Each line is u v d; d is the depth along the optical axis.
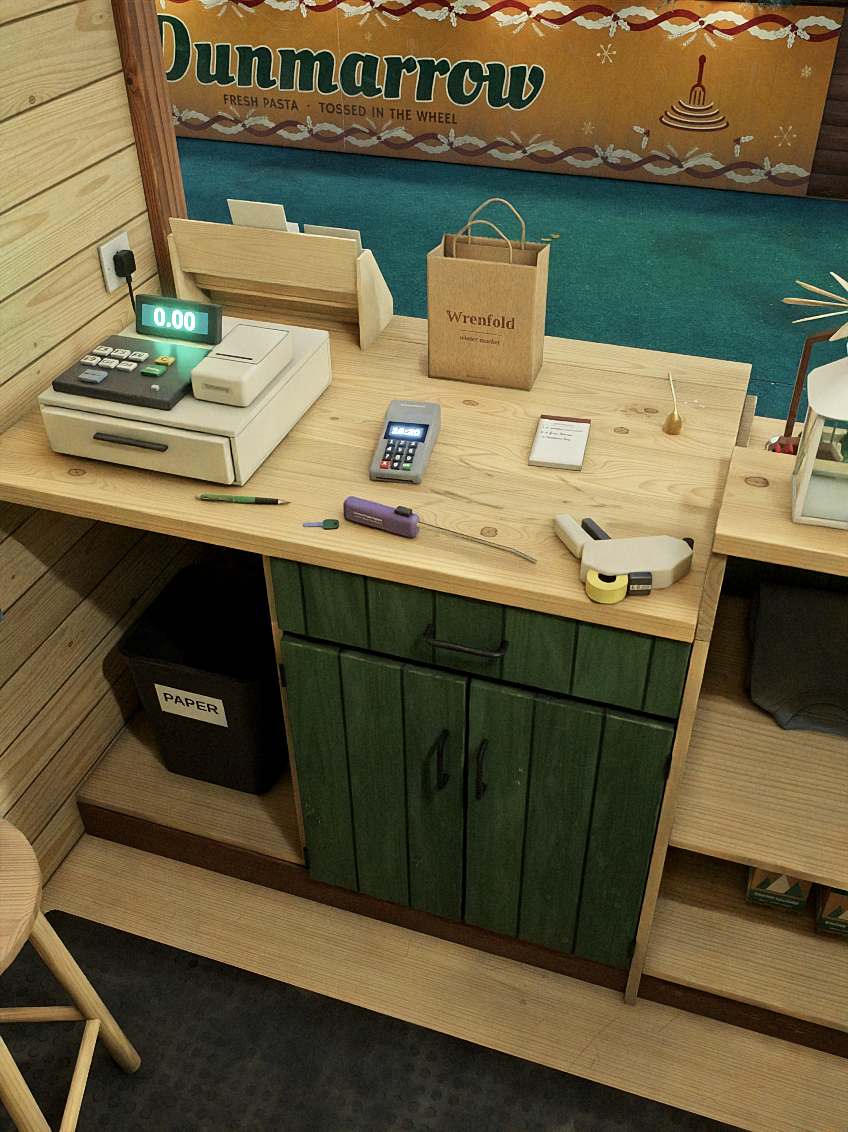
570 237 4.812
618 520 1.486
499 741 1.570
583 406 1.745
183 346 1.663
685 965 1.797
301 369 1.670
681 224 4.935
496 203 5.180
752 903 1.884
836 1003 1.741
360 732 1.662
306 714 1.679
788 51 4.853
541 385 1.804
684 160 5.278
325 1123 1.705
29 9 1.568
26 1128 1.380
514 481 1.567
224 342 1.602
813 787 1.654
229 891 2.058
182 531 1.509
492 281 1.689
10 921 1.261
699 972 1.787
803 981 1.772
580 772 1.553
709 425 1.694
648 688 1.413
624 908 1.709
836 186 5.131
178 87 5.913
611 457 1.619
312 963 1.935
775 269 4.502
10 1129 1.701
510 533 1.463
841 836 1.579
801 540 1.210
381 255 4.654
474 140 5.556
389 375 1.836
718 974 1.784
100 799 2.090
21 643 1.844
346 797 1.774
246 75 5.746
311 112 5.751
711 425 1.694
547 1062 1.786
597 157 5.405
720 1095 1.740
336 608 1.515
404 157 5.732
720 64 4.974
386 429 1.616
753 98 5.014
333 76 5.596
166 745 2.080
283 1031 1.829
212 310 1.681
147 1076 1.768
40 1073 1.773
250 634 2.191
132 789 2.110
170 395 1.538
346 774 1.737
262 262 1.885
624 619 1.344
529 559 1.384
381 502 1.526
